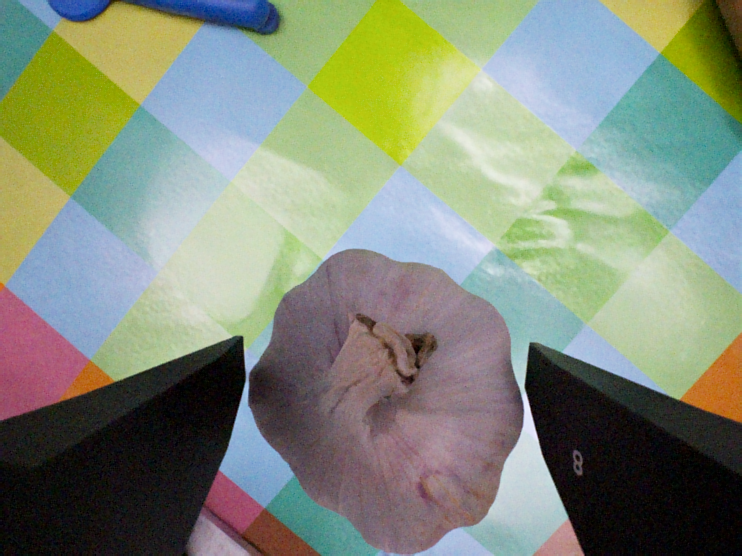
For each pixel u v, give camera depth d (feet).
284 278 0.898
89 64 0.890
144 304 0.915
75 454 0.183
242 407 0.918
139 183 0.900
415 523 0.314
